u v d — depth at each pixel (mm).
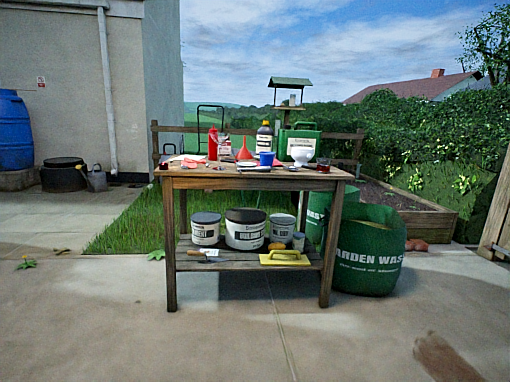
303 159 1474
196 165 1382
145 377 1084
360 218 1966
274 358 1194
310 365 1169
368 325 1414
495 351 1287
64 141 3810
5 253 1952
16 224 2442
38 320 1350
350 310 1519
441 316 1506
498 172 2282
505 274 1972
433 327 1421
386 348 1275
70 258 1927
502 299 1681
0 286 1593
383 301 1609
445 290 1745
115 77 3650
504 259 2039
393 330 1387
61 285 1624
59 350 1188
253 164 1409
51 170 3321
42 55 3501
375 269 1565
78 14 3416
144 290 1611
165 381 1071
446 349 1283
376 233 1520
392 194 3035
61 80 3600
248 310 1483
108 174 3986
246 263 1521
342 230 1575
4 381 1045
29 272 1739
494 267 2064
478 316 1520
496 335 1387
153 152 3984
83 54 3541
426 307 1574
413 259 2127
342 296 1638
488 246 2149
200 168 1334
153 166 4299
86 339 1251
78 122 3760
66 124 3752
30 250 2008
